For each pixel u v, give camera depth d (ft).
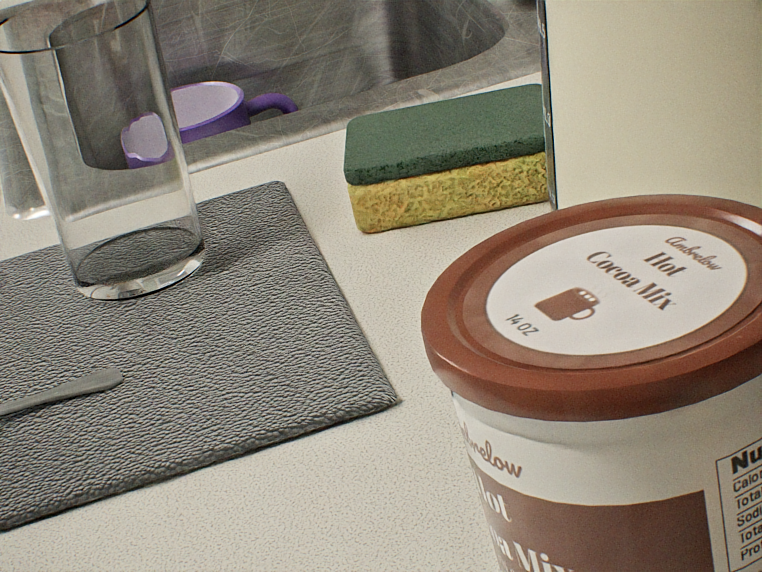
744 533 1.466
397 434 2.198
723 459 1.425
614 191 2.106
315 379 2.319
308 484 2.142
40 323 2.631
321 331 2.431
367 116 2.830
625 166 2.079
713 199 1.607
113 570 2.070
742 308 1.439
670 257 1.538
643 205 1.627
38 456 2.296
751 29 1.955
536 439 1.435
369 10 4.161
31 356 2.544
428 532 2.007
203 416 2.296
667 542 1.451
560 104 2.151
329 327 2.436
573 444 1.420
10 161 3.249
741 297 1.454
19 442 2.337
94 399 2.394
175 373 2.412
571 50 2.089
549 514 1.471
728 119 1.996
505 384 1.408
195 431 2.268
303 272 2.600
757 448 1.439
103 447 2.280
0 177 3.227
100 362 2.484
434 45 3.985
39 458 2.291
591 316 1.478
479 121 2.719
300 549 2.029
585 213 1.637
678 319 1.445
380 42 4.185
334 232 2.737
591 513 1.448
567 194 2.194
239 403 2.307
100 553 2.106
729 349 1.381
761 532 1.476
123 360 2.475
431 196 2.670
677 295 1.478
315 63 4.191
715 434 1.412
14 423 2.384
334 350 2.377
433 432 2.185
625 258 1.553
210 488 2.180
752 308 1.436
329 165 2.965
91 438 2.306
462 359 1.452
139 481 2.205
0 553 2.150
